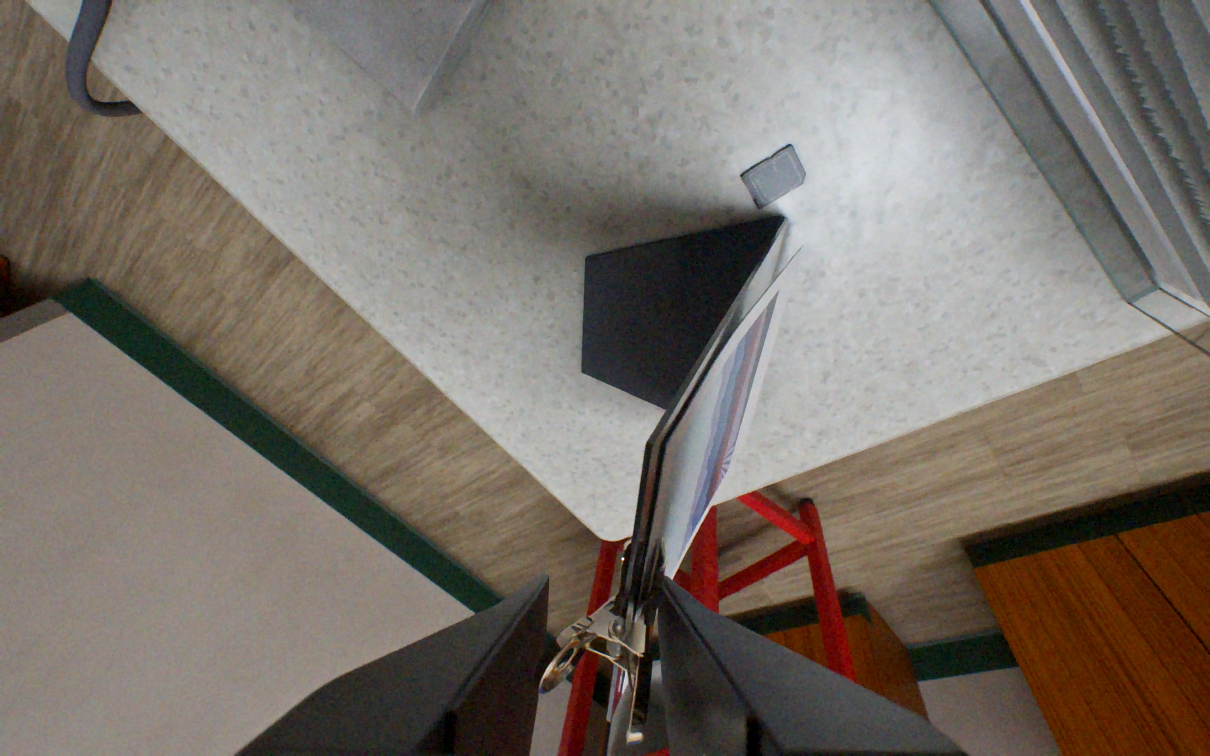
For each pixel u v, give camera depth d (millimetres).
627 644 103
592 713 1893
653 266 205
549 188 195
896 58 154
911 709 1306
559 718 1768
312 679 1251
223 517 1260
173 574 1134
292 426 1461
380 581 1497
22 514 994
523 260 215
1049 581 1057
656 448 83
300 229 225
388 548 1561
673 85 169
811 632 1388
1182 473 1050
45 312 1165
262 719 1140
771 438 246
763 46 158
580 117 179
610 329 225
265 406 1431
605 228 201
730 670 70
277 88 191
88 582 1023
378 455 1468
